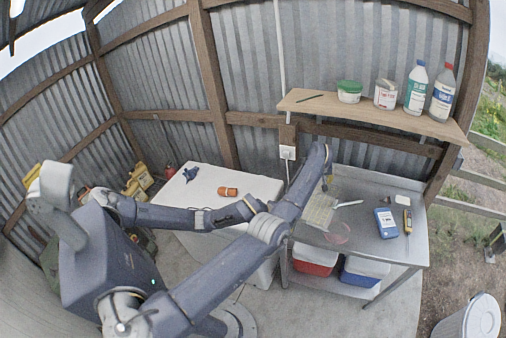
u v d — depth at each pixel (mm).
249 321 1281
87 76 1252
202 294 373
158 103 1411
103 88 1454
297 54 826
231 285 416
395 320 1107
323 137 1069
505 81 6077
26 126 822
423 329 966
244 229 981
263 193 1142
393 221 799
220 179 1269
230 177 1272
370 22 586
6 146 662
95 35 1099
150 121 1611
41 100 900
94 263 310
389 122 607
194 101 1267
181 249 1856
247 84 1026
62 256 317
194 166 1403
